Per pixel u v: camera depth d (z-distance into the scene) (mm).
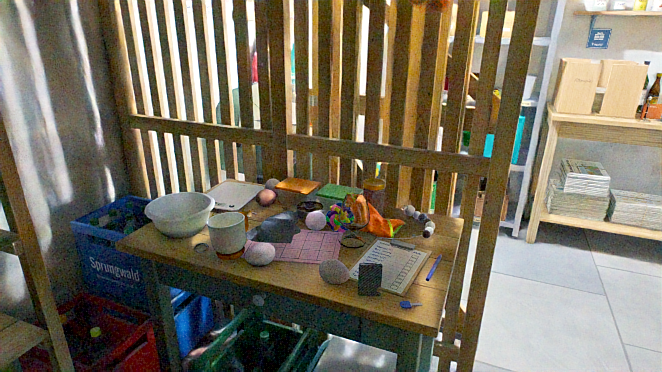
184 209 1332
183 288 1233
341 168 1519
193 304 1834
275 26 1397
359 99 1571
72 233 1763
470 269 2518
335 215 1295
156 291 1269
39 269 1230
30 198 1581
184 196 1326
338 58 1542
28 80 1504
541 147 2956
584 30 2688
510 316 2126
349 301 964
